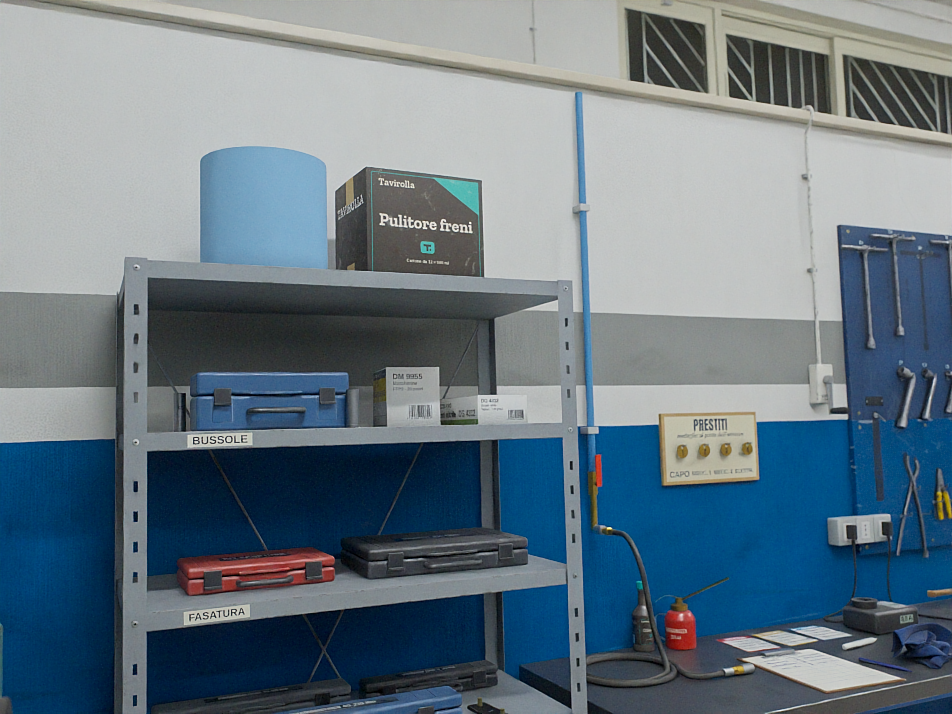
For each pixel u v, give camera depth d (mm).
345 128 2134
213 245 1669
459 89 2272
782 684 1964
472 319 2200
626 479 2388
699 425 2488
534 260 2324
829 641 2332
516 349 2280
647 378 2444
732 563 2515
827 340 2738
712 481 2491
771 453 2607
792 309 2688
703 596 2463
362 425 2091
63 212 1857
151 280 1531
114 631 1804
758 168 2677
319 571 1693
